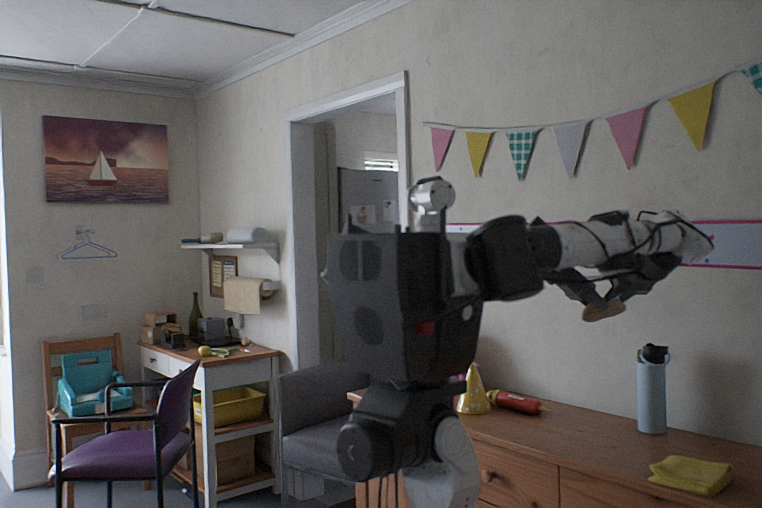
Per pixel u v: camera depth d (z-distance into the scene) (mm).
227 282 3803
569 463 1575
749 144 1639
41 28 2986
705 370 1747
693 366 1773
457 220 2461
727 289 1694
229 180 3992
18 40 3152
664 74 1805
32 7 2717
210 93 4151
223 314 4135
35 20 2877
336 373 3367
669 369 1827
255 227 3461
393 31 2713
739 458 1548
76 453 2918
